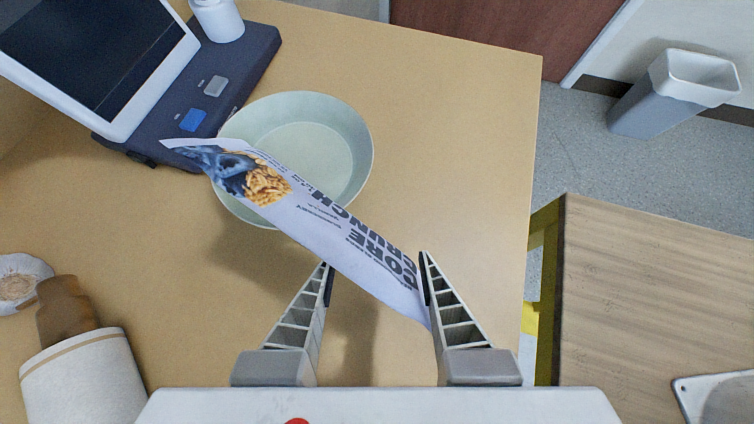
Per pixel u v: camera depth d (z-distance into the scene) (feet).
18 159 1.003
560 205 1.171
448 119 1.095
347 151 0.979
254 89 1.146
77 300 0.715
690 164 4.483
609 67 4.601
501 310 0.817
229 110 1.013
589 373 0.896
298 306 0.429
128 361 0.683
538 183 4.317
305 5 2.819
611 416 0.241
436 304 0.401
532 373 2.592
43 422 0.555
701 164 4.485
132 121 0.924
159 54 0.961
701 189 4.305
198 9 0.996
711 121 4.835
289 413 0.252
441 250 0.887
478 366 0.310
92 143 1.033
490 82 1.175
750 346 0.932
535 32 4.457
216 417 0.252
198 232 0.902
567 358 0.913
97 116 0.837
